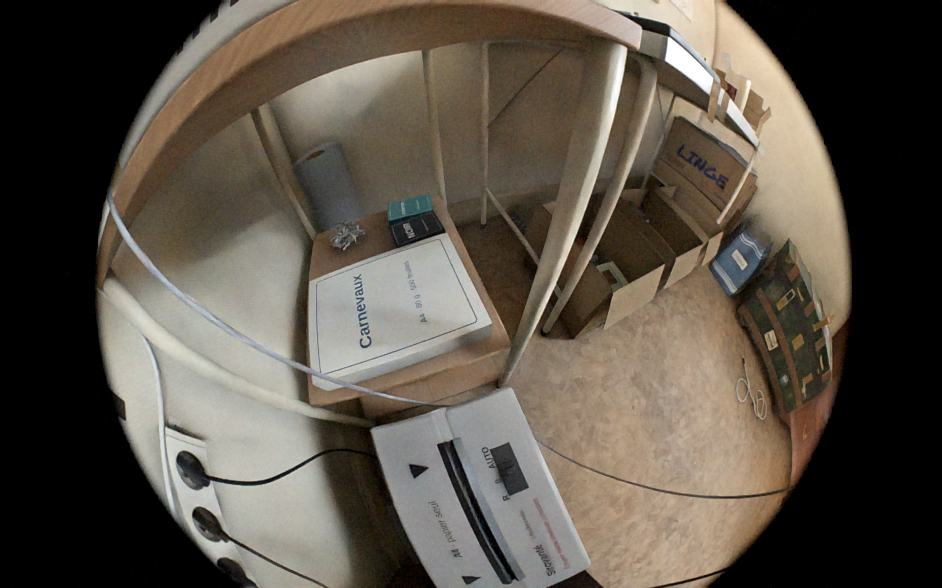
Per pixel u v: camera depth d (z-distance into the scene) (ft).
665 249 1.890
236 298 0.828
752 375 1.649
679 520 0.891
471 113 2.117
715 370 1.880
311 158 1.610
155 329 0.189
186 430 0.233
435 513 0.634
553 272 0.650
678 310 2.443
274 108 1.202
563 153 2.908
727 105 0.448
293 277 1.561
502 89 1.963
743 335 2.066
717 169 2.089
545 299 0.771
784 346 1.130
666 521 0.959
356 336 1.112
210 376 0.411
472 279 1.491
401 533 0.577
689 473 1.238
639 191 2.529
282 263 1.423
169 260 0.349
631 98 2.268
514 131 2.446
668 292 2.614
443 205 1.938
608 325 1.826
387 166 2.289
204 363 0.393
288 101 1.236
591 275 1.737
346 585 0.341
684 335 2.230
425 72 1.139
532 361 2.209
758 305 1.760
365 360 1.041
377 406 1.737
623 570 0.697
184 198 0.418
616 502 1.295
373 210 2.657
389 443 0.804
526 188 3.247
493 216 3.417
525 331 0.987
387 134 1.998
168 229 0.331
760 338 1.699
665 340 2.224
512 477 0.719
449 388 1.845
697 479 1.146
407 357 1.086
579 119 0.322
